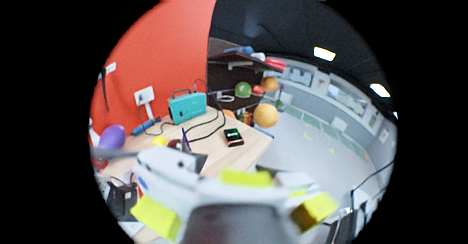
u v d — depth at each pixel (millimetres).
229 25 1221
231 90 896
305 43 1310
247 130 411
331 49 854
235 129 375
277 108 3407
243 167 255
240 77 893
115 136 92
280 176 71
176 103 328
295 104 4027
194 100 400
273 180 78
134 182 99
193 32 275
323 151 1603
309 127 2532
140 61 150
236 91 854
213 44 454
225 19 918
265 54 3342
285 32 1190
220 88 773
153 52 184
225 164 256
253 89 991
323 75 2376
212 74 627
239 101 1093
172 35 196
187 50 347
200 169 94
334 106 2607
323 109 3088
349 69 1001
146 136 282
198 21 225
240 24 1176
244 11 627
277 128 2204
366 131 1426
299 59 2534
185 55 361
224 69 685
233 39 2261
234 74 807
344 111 2276
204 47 417
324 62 1895
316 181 1003
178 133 340
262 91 1009
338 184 839
